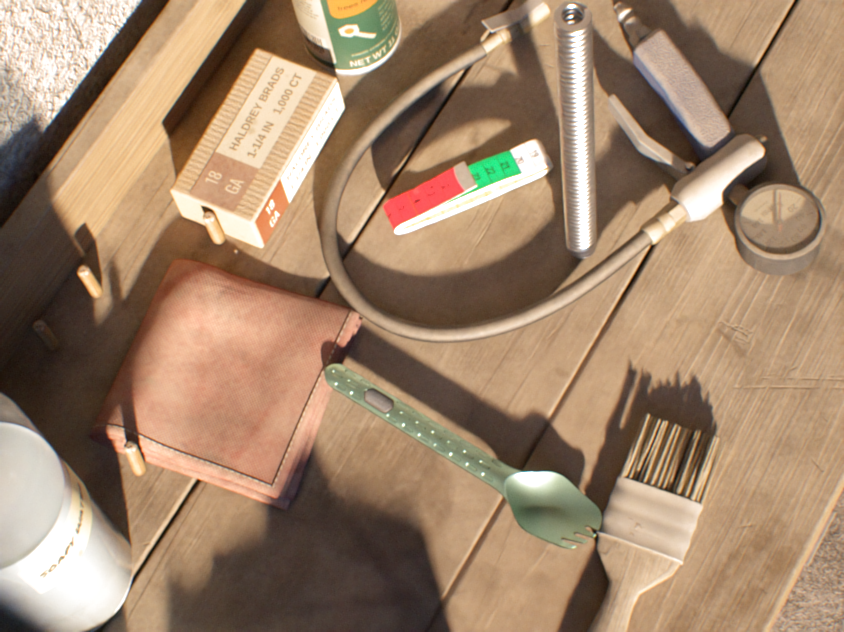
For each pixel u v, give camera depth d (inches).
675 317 41.32
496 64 44.74
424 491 40.14
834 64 43.76
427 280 42.37
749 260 41.22
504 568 39.18
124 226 43.80
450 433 40.17
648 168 43.06
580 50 33.87
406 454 40.56
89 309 42.92
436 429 40.19
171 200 43.99
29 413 41.91
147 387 41.18
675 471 39.43
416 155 43.86
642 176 42.99
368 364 41.60
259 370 41.55
